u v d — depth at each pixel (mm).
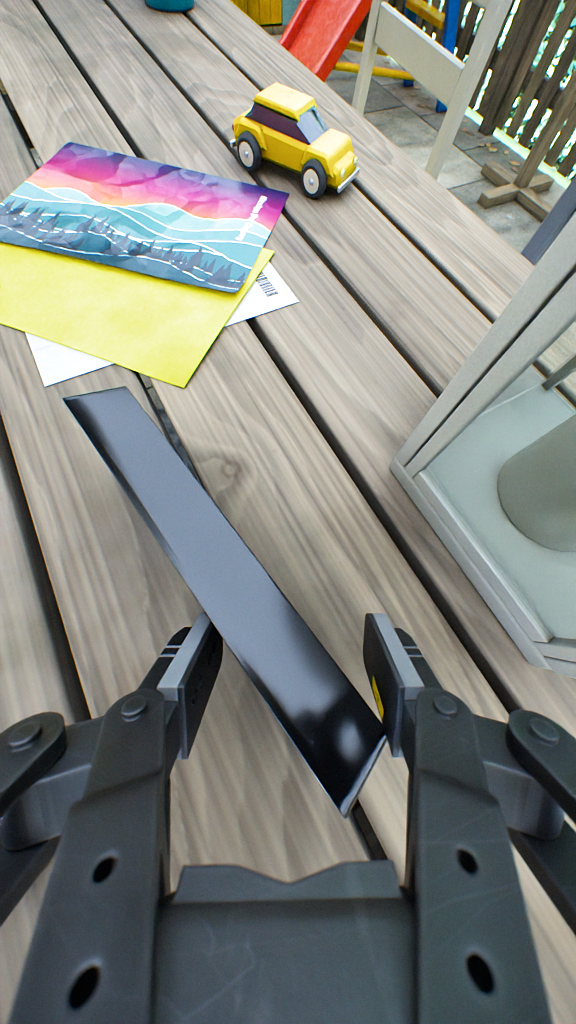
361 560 156
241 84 331
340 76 2053
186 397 183
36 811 56
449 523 145
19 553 146
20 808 55
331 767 77
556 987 107
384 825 119
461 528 140
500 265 250
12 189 241
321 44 1561
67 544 148
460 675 140
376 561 156
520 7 1552
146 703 65
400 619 147
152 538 152
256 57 358
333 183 254
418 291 232
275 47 372
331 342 207
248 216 248
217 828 116
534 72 1610
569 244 65
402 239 254
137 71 325
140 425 112
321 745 79
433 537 163
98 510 155
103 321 198
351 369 200
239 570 96
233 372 192
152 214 240
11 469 167
